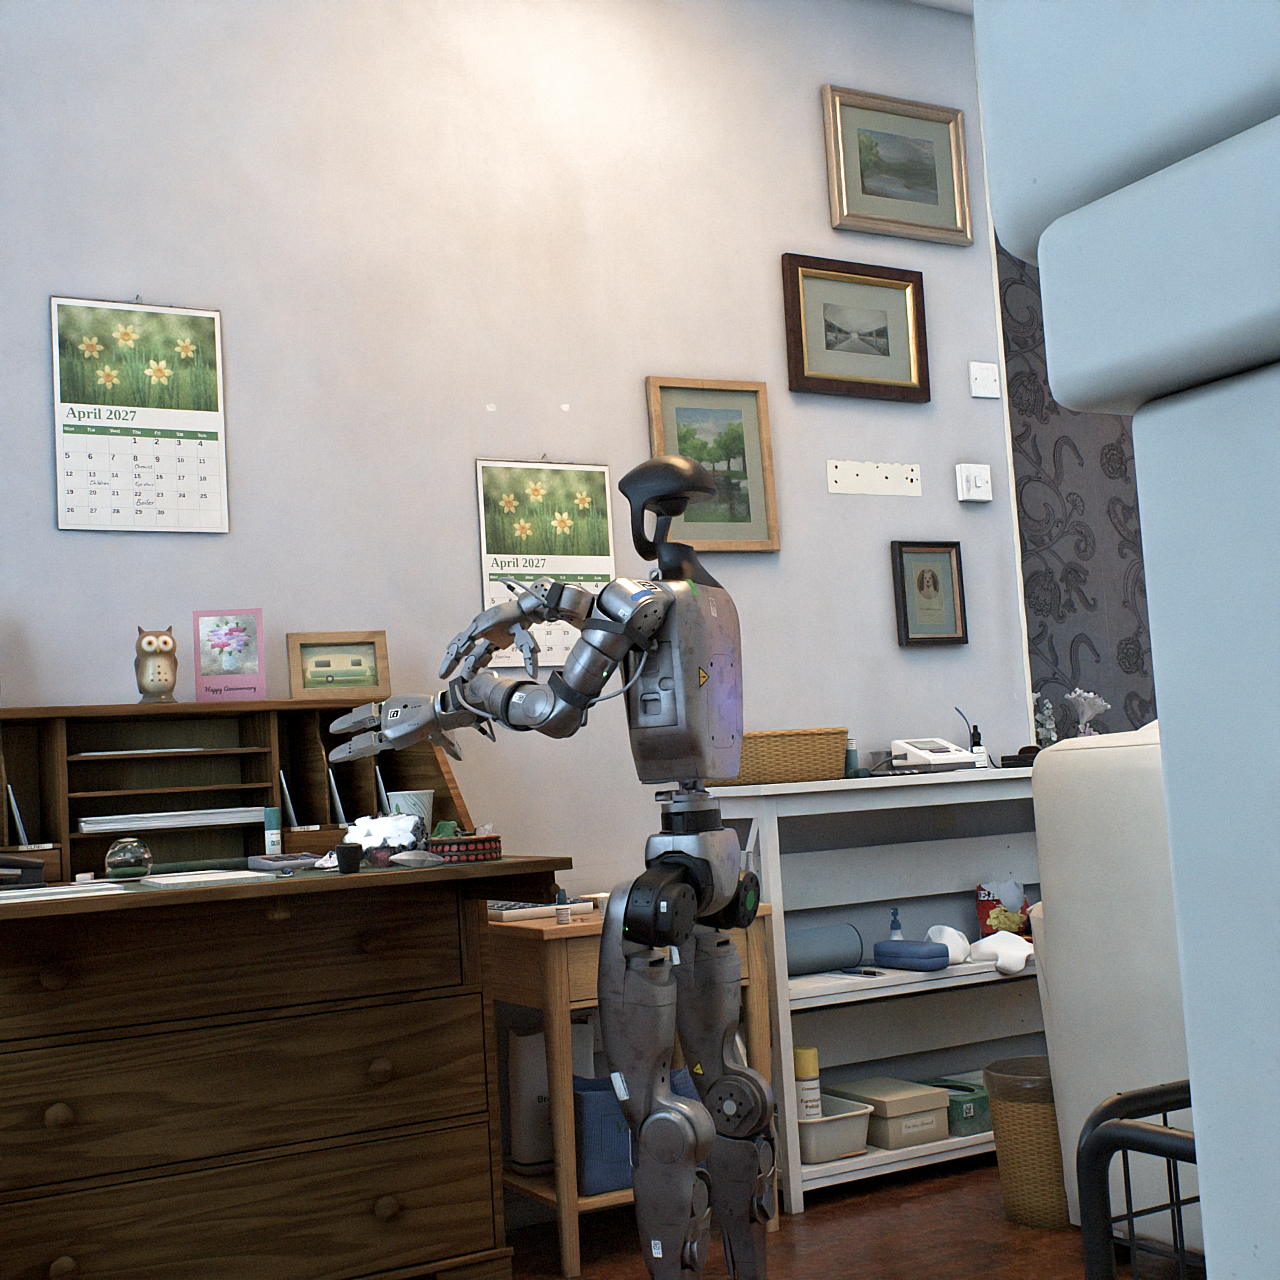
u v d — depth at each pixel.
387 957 2.597
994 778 3.439
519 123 3.412
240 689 2.863
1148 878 2.540
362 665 2.980
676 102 3.612
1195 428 0.265
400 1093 2.585
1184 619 0.268
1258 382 0.255
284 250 3.132
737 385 3.581
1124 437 5.364
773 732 3.187
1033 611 5.091
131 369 2.959
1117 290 0.269
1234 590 0.259
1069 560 5.188
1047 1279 2.632
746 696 3.541
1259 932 0.256
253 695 2.866
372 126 3.249
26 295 2.890
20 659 2.822
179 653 2.956
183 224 3.041
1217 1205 0.264
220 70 3.107
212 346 3.036
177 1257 2.395
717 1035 2.439
